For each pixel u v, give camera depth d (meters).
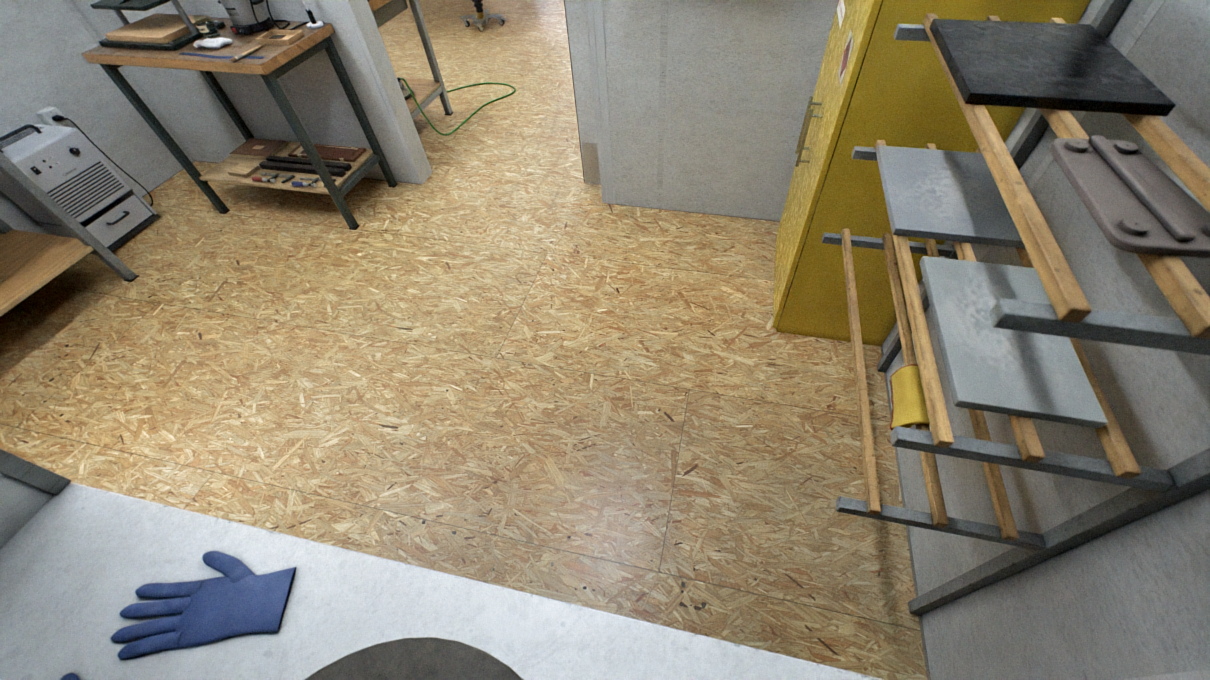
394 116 2.510
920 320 0.851
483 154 3.011
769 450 1.680
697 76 2.047
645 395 1.840
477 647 0.643
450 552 1.496
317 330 2.107
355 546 1.516
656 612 1.374
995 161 0.669
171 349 2.063
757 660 0.624
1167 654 0.682
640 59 2.044
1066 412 0.706
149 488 1.662
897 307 1.256
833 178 1.459
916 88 1.231
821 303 1.848
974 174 1.100
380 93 2.426
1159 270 0.529
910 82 1.223
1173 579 0.689
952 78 0.849
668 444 1.707
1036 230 0.565
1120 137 0.905
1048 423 0.977
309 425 1.802
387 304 2.196
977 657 1.086
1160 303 0.773
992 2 1.072
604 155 2.421
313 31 2.128
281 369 1.975
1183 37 0.804
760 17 1.838
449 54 4.068
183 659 0.645
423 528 1.545
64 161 2.254
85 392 1.932
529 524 1.543
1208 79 0.750
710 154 2.301
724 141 2.238
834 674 0.612
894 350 1.770
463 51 4.101
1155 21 0.865
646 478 1.629
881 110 1.287
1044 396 0.725
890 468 1.625
